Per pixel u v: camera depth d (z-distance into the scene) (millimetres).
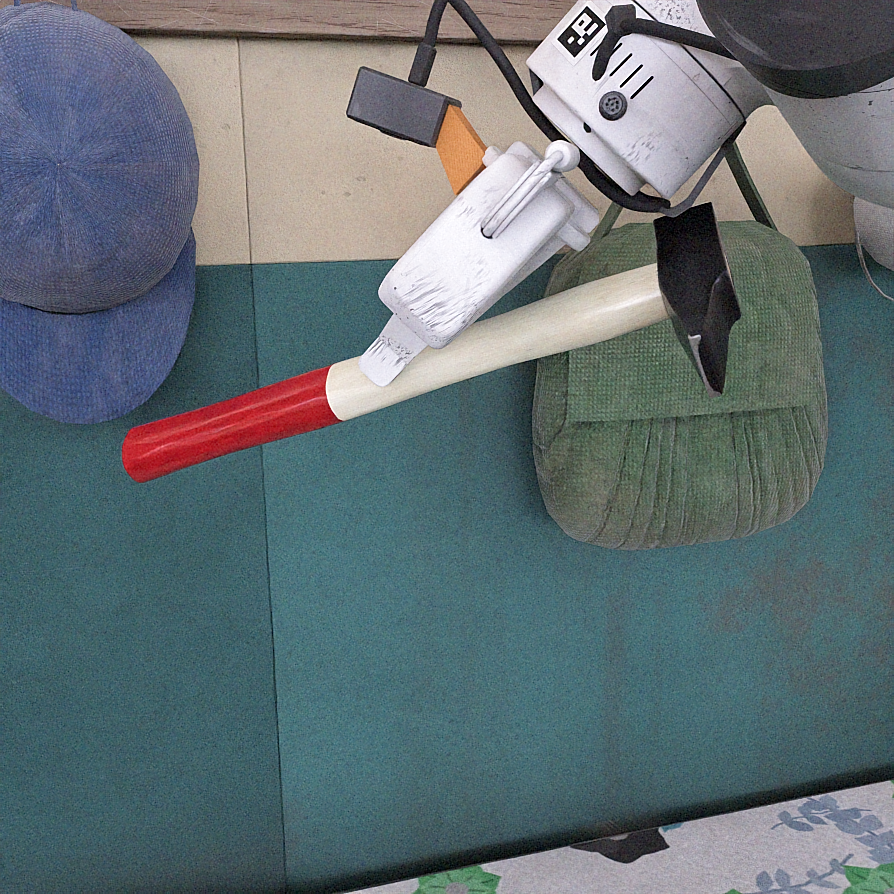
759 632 942
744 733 959
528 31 749
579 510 756
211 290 742
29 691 760
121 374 695
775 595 939
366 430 796
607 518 758
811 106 352
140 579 768
